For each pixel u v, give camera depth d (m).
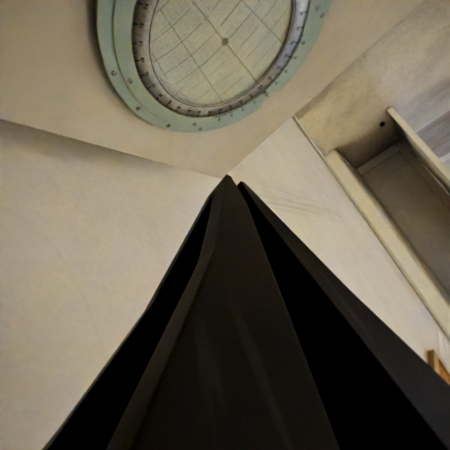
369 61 1.603
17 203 0.181
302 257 0.050
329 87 1.667
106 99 0.163
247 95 0.198
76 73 0.142
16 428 0.123
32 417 0.129
